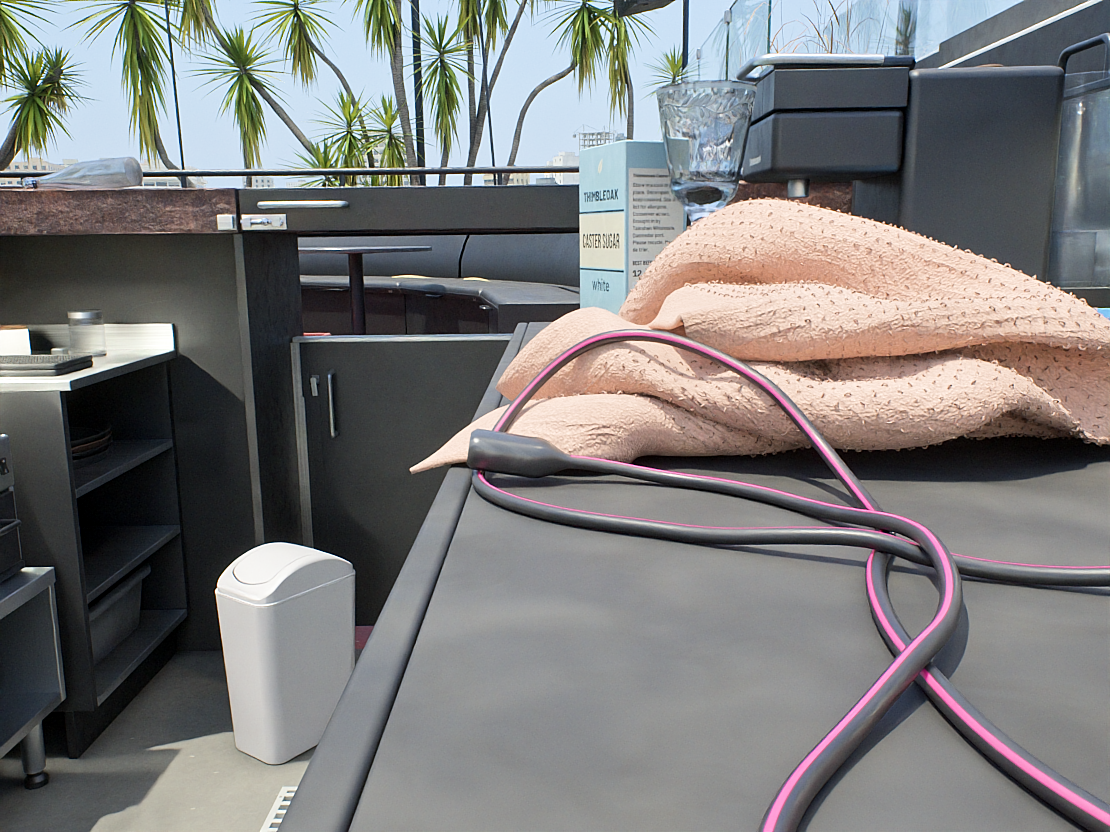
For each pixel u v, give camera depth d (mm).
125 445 2196
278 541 2143
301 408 2282
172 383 2256
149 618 2283
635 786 161
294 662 1849
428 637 221
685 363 392
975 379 350
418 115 7735
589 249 903
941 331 365
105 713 2008
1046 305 373
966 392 345
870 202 892
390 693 197
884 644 215
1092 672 201
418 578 260
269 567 1841
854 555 274
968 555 273
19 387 1760
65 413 1780
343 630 1943
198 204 1901
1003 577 249
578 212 1897
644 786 161
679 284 508
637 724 181
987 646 213
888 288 440
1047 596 242
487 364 2266
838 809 154
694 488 345
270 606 1787
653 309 526
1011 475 361
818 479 358
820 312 369
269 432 2086
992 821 151
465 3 7649
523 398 389
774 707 187
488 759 170
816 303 372
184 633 2371
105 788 1794
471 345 2258
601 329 393
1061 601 239
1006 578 249
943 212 812
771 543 273
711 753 171
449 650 214
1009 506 320
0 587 1677
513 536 295
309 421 2294
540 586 252
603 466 353
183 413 2269
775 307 371
